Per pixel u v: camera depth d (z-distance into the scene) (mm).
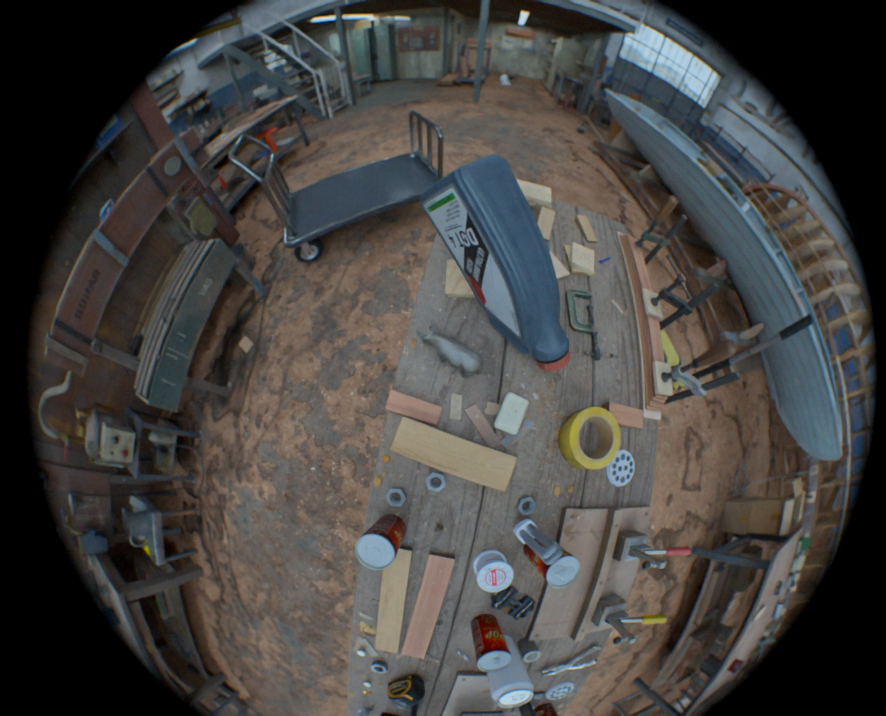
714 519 1033
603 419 408
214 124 1452
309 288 1437
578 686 241
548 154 2089
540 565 293
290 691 549
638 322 509
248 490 1064
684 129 3644
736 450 1188
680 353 1406
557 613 318
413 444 402
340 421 1213
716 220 1030
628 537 328
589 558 354
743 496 1060
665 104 3188
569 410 456
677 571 935
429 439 405
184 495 976
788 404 781
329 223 1239
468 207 271
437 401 454
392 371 1297
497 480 389
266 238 1580
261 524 1013
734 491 1085
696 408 1288
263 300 1406
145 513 574
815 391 451
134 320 778
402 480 412
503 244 295
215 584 813
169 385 743
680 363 1217
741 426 1249
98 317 336
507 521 395
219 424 1158
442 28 2037
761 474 1102
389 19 2303
